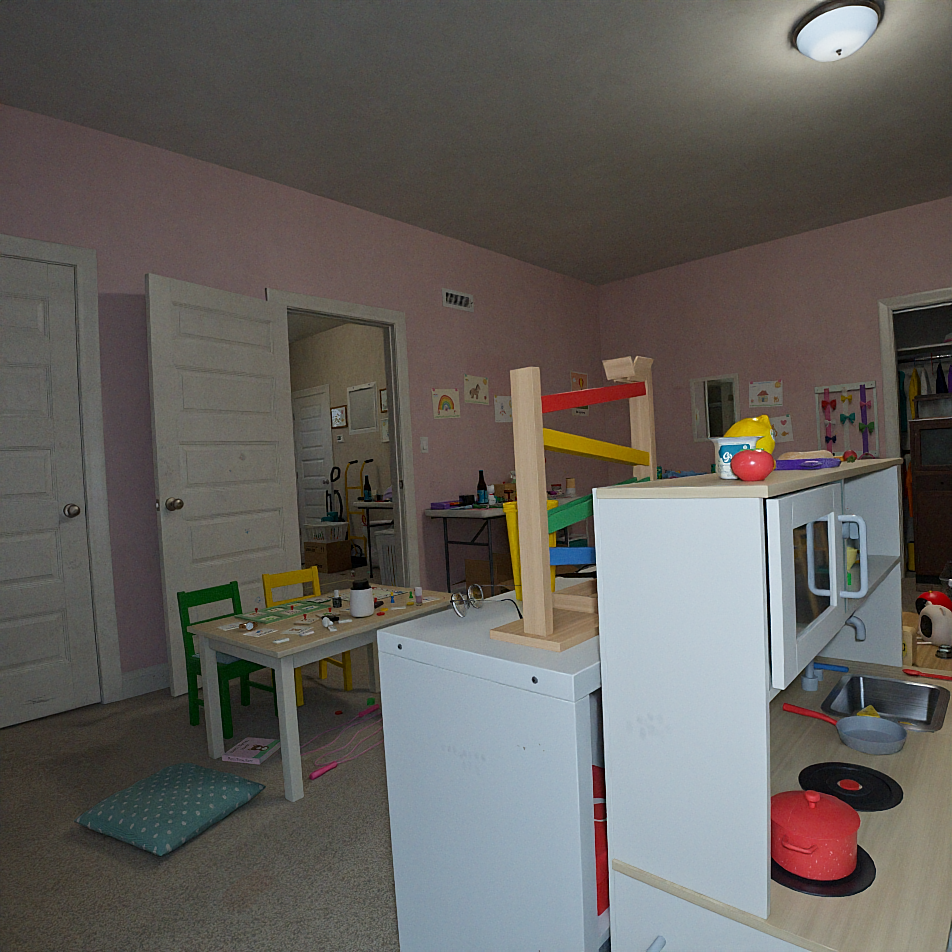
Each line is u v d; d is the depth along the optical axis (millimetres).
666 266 5607
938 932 547
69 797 1934
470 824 883
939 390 4464
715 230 4724
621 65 2627
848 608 880
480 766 863
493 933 862
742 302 5190
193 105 2721
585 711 765
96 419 2815
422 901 970
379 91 2734
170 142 3016
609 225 4541
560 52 2523
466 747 880
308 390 7739
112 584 2840
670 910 668
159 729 2488
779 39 2459
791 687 1204
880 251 4456
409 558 4220
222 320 3155
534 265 5395
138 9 2093
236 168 3346
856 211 4395
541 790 789
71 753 2269
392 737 998
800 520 643
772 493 587
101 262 2852
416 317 4348
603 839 868
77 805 1883
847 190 4018
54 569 2683
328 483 7546
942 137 3288
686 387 5578
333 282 3839
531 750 797
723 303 5303
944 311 4774
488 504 4322
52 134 2691
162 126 2866
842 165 3645
